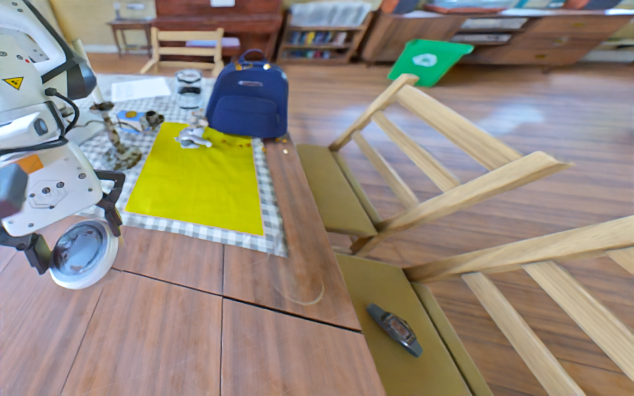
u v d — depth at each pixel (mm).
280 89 635
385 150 1474
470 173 1282
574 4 2029
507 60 2245
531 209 1083
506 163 460
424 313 524
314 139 1606
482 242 970
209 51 1578
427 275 548
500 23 2088
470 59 2368
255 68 630
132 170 649
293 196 547
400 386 436
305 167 925
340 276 402
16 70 252
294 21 2590
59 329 361
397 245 978
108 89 1135
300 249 444
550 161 400
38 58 615
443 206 542
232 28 2510
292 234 469
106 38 3644
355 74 2511
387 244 983
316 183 854
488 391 426
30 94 256
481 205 1114
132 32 3468
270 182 585
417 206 598
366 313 530
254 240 462
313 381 302
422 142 1520
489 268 452
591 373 655
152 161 675
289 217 502
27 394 305
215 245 459
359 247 788
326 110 1919
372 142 1547
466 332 740
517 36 2120
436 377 443
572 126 1576
